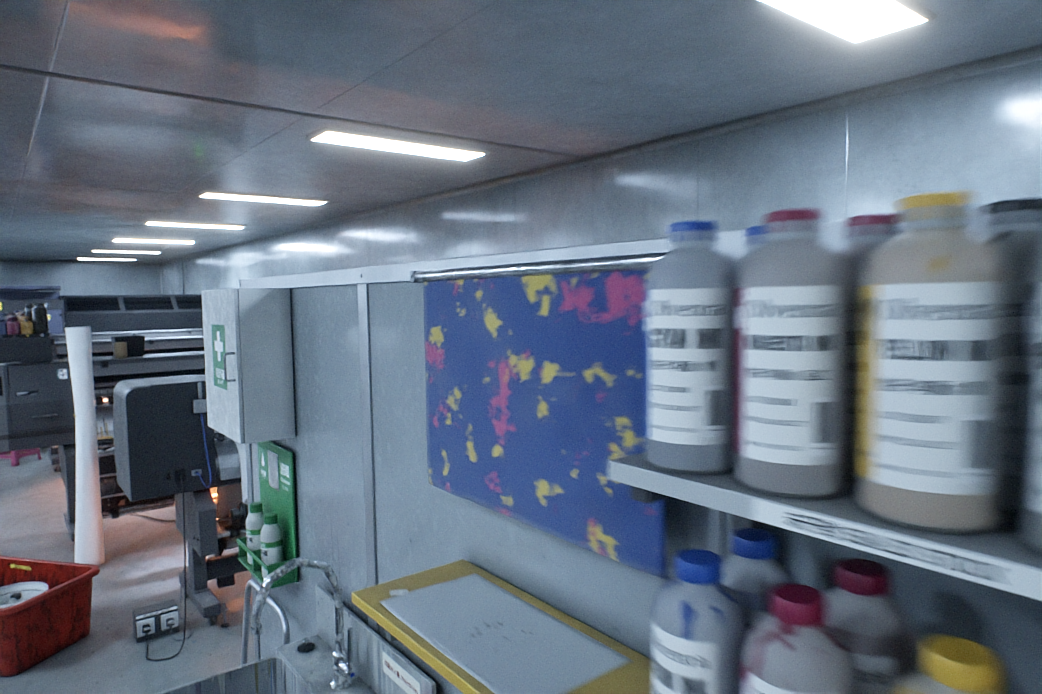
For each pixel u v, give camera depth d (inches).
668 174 179.35
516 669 37.63
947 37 110.06
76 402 182.66
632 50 113.82
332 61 116.96
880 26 103.22
